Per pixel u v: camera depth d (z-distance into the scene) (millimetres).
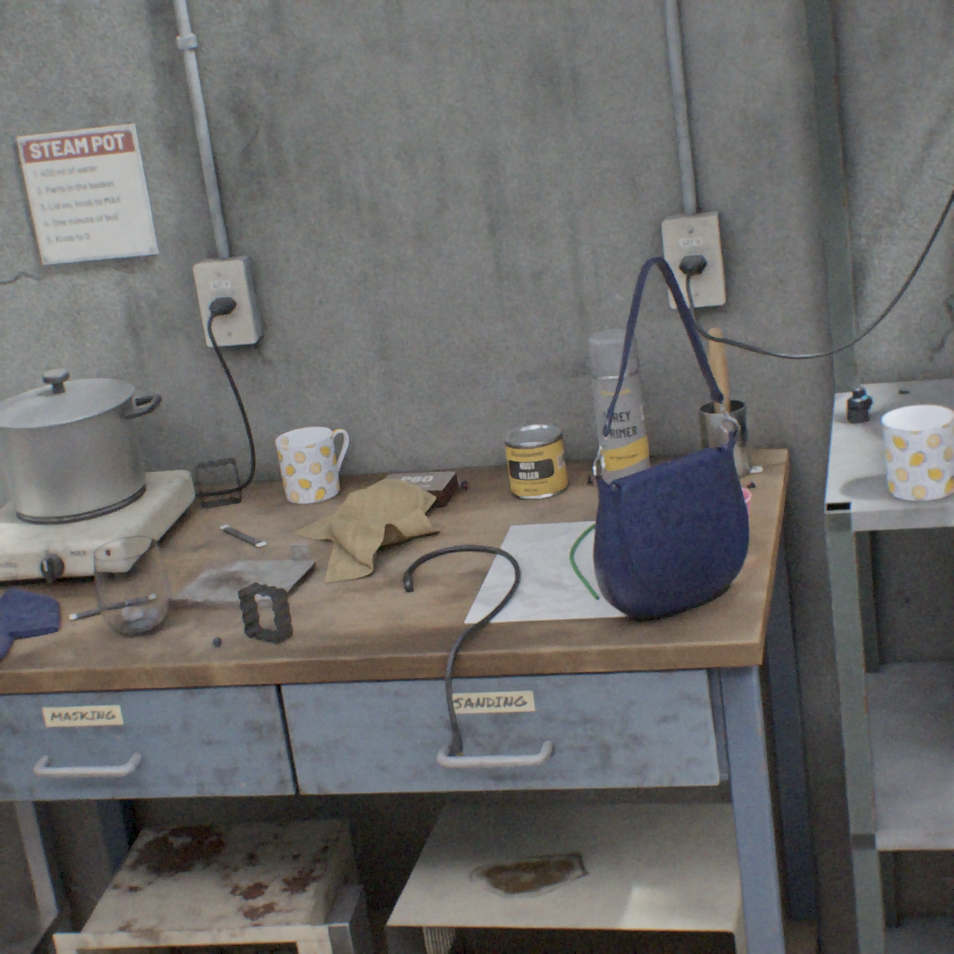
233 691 2245
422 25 2548
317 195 2658
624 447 2548
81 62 2665
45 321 2810
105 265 2760
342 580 2404
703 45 2481
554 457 2571
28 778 2348
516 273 2636
